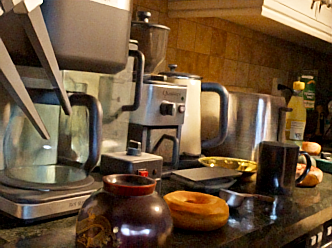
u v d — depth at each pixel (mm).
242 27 1758
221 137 1059
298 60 2236
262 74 1946
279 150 832
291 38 1981
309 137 1810
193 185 758
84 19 570
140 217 463
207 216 574
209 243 548
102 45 600
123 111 763
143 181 526
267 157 844
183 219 573
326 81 2598
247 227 627
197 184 763
